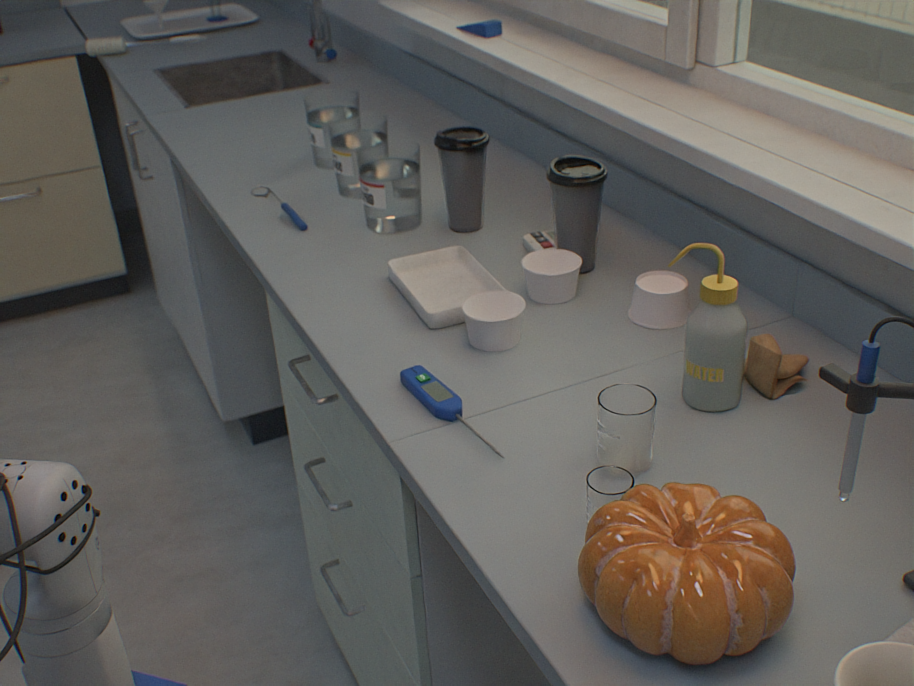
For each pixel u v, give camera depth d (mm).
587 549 951
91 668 1007
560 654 941
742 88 1626
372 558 1537
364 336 1476
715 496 988
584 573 952
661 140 1553
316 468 1747
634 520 958
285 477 2682
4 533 906
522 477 1173
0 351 3346
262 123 2373
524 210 1851
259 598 2298
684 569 897
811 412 1257
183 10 3424
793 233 1450
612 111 1655
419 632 1419
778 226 1475
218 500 2612
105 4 3679
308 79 2785
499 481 1168
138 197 3368
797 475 1152
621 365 1373
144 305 3583
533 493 1147
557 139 1955
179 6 3584
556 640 956
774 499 1117
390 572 1456
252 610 2266
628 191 1776
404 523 1318
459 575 1402
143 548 2465
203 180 2065
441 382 1325
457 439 1244
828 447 1194
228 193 1996
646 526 955
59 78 3194
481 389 1339
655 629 889
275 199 1956
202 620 2247
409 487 1208
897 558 1029
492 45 2047
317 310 1553
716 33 1652
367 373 1387
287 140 2258
